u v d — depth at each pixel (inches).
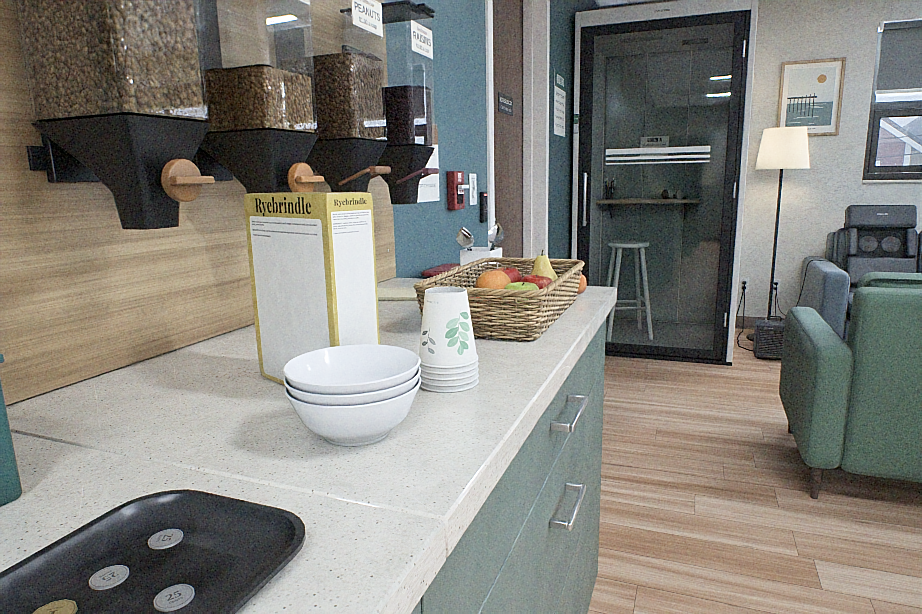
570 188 156.36
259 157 35.71
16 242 28.46
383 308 49.51
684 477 93.73
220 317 41.32
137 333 35.12
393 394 22.51
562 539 42.78
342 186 45.62
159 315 36.52
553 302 40.72
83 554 16.38
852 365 79.72
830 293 143.97
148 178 27.98
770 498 86.99
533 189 130.25
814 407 82.35
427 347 29.44
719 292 146.09
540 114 126.48
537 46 123.91
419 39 51.41
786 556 73.57
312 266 27.21
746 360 152.65
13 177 28.16
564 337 39.30
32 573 15.32
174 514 18.33
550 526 38.02
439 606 20.88
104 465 22.33
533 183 129.98
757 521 81.25
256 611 14.51
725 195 141.28
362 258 27.47
